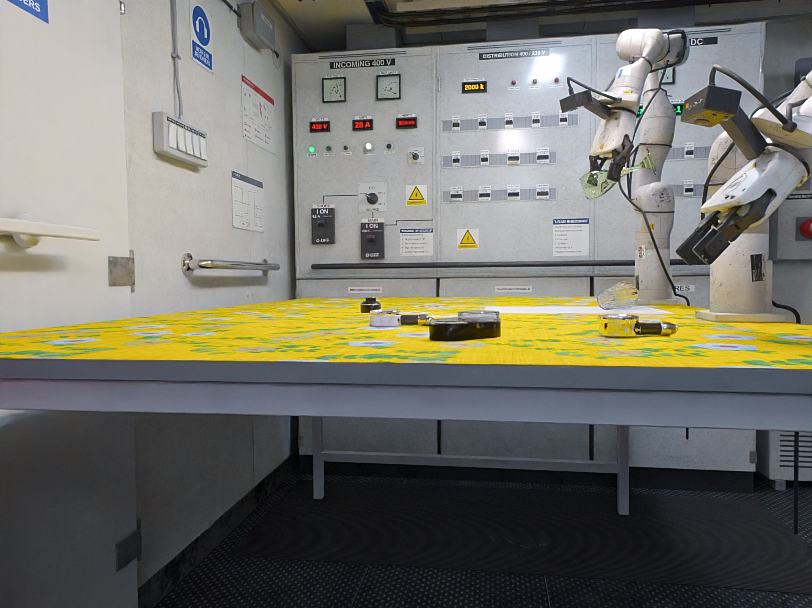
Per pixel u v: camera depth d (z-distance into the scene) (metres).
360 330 0.964
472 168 2.717
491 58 2.682
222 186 2.214
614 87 1.461
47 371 0.659
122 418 1.539
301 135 2.822
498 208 2.709
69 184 1.353
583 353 0.659
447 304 1.828
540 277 2.713
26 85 1.235
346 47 3.261
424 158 2.745
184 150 1.856
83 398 0.665
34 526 1.253
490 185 2.708
